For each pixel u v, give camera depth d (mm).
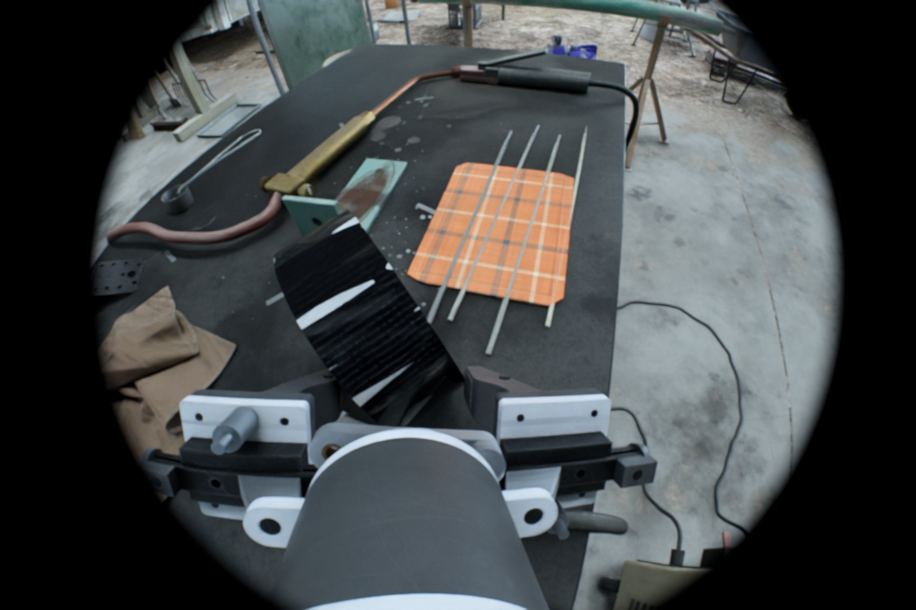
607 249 331
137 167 2158
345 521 54
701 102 2308
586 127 474
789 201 1590
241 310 303
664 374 1067
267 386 257
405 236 354
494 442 94
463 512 59
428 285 312
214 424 96
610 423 984
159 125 2463
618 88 529
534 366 259
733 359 1079
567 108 520
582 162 424
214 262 344
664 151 1874
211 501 91
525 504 88
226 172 456
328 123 524
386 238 353
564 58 668
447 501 60
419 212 377
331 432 86
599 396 121
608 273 312
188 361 267
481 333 279
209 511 98
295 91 626
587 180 401
